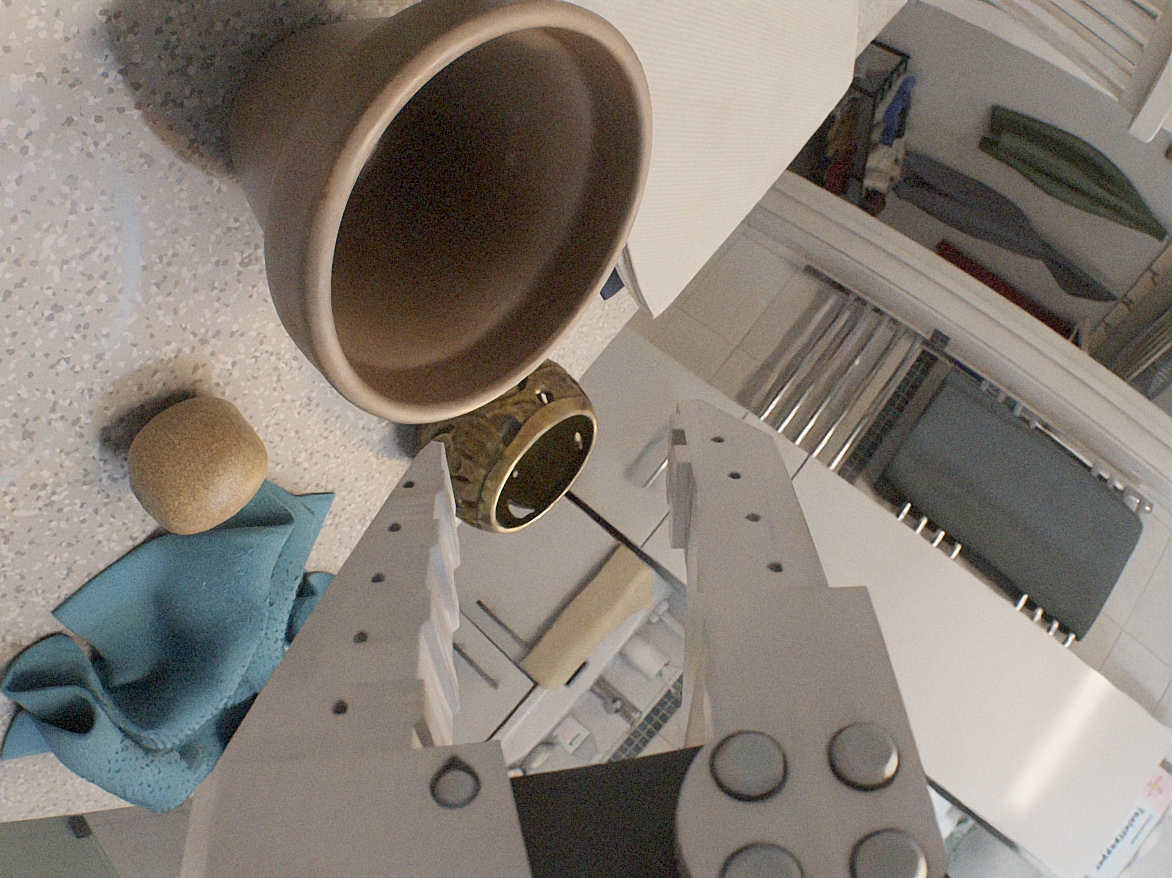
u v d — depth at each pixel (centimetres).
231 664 24.8
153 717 23.4
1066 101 191.2
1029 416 149.2
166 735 23.2
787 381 164.6
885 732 5.2
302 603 31.1
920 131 260.5
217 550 24.5
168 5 13.9
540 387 33.2
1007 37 80.4
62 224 15.1
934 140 258.8
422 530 9.1
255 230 20.8
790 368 174.6
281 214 12.4
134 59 14.1
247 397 24.8
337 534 35.0
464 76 19.1
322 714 6.4
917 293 160.2
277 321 23.9
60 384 17.7
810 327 176.8
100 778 22.0
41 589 20.6
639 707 157.3
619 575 121.3
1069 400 143.3
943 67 221.6
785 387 164.3
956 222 270.4
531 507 39.3
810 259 181.8
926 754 110.4
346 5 18.1
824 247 170.5
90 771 21.4
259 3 15.9
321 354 13.8
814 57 34.4
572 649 119.0
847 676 5.7
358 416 31.0
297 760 5.3
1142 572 137.4
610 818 5.4
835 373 171.5
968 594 117.5
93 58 13.2
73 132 13.9
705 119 29.7
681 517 10.8
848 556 125.2
